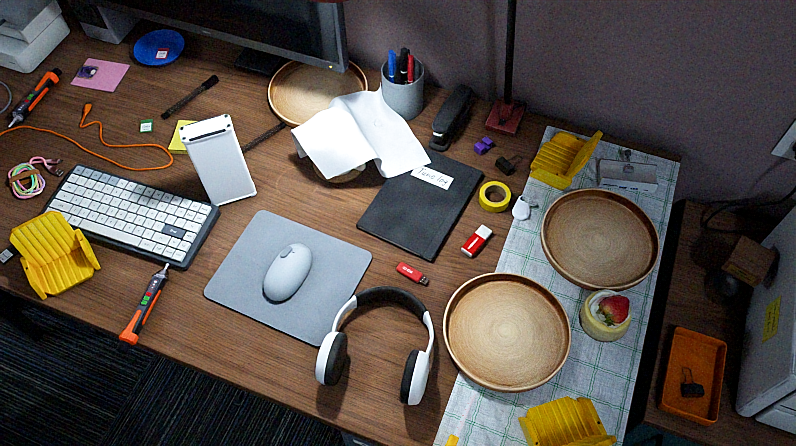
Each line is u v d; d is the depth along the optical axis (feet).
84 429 5.483
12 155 4.000
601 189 3.690
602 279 3.435
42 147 4.030
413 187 3.767
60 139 4.063
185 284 3.492
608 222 3.628
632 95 3.753
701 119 3.700
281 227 3.664
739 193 4.056
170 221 3.622
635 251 3.524
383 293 3.354
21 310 6.098
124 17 4.477
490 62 3.967
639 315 3.347
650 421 3.444
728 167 3.916
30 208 3.780
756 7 3.036
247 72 4.352
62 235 3.506
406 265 3.500
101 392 5.657
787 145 3.593
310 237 3.625
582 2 3.379
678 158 3.900
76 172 3.812
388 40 4.146
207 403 5.591
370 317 3.371
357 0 3.967
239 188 3.694
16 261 3.587
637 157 3.905
